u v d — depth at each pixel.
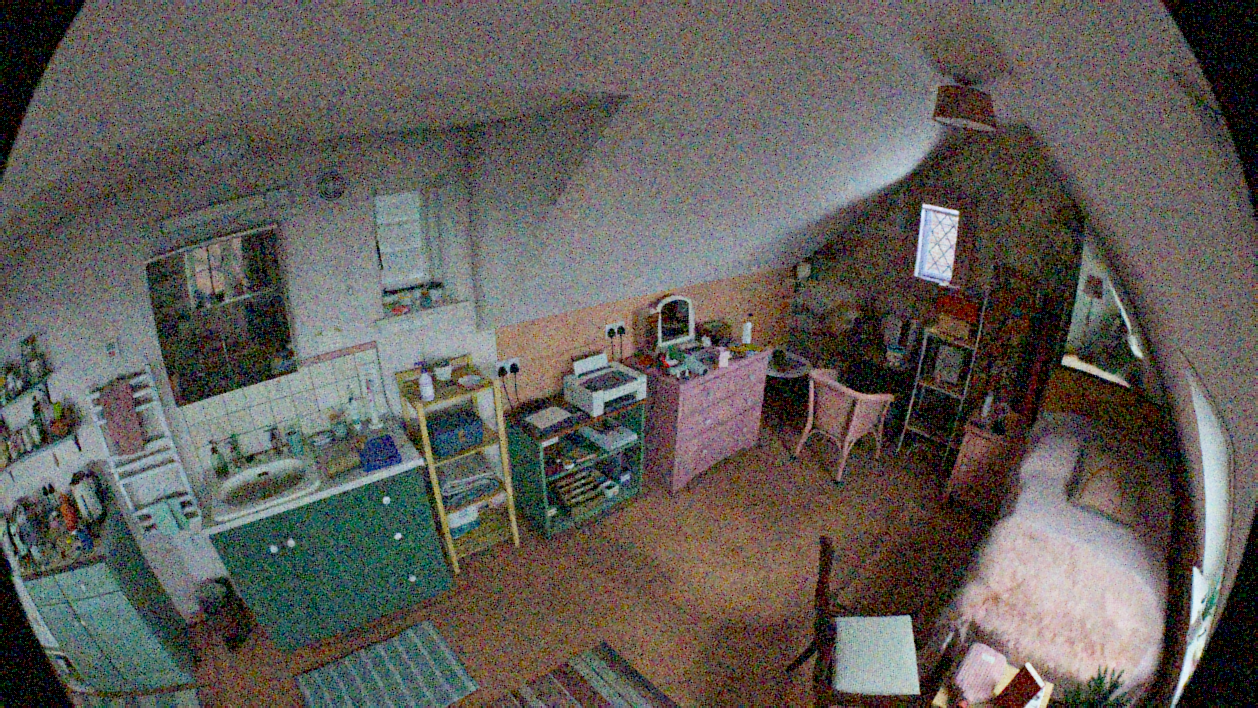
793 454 3.522
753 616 2.193
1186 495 1.220
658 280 3.055
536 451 2.542
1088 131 0.689
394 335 2.204
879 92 1.782
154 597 1.327
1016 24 0.594
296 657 1.704
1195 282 0.375
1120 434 1.879
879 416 3.343
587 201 1.789
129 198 1.117
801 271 4.174
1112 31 0.198
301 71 0.702
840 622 1.620
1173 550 1.190
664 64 1.216
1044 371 2.749
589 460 2.791
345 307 2.000
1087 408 2.158
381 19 0.702
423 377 2.073
